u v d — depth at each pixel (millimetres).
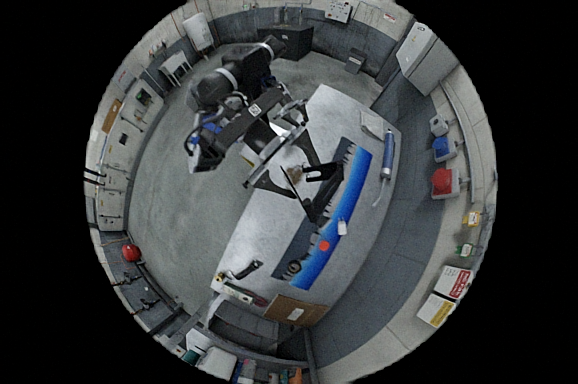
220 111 201
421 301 106
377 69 1559
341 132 616
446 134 234
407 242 331
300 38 1260
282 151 591
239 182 1418
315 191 566
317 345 268
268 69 353
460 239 91
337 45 1502
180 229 1296
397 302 191
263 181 232
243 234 530
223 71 242
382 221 548
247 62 257
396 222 453
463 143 127
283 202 556
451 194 177
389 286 280
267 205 553
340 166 239
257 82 400
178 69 1403
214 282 478
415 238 300
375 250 493
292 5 714
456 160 178
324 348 223
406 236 352
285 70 1735
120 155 795
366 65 1631
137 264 801
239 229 533
